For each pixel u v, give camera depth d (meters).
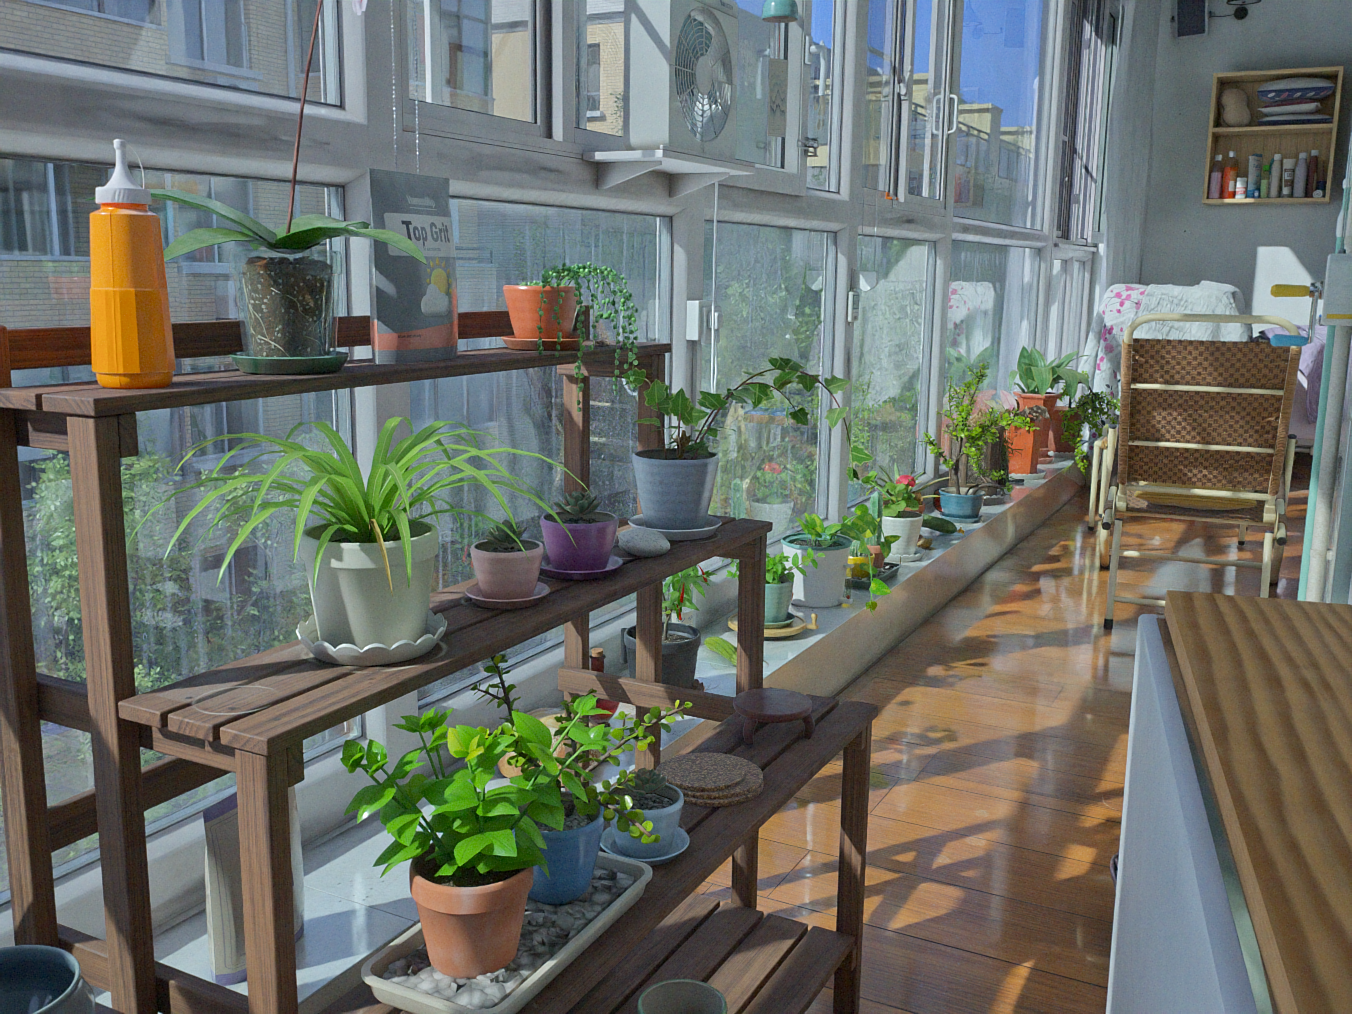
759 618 1.729
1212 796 0.673
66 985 0.909
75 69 1.428
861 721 1.633
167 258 1.061
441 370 1.303
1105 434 5.224
